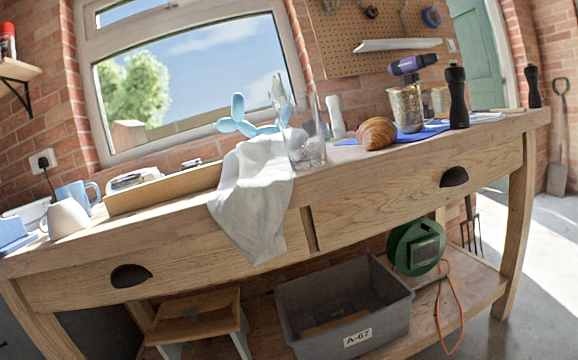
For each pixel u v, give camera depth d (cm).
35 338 35.9
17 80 63.7
